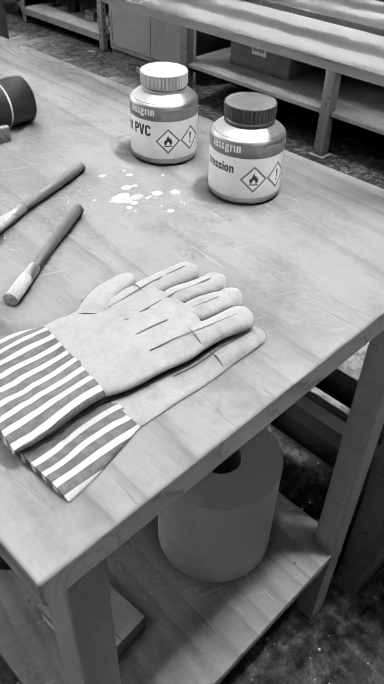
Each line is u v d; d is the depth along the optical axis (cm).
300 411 115.1
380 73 81.1
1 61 109.9
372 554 119.0
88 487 42.6
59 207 71.4
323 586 117.9
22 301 58.0
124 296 54.9
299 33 94.3
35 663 94.9
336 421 112.2
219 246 66.0
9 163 79.6
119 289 55.8
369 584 131.4
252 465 98.0
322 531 108.1
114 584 104.7
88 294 59.1
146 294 55.5
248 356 53.0
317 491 148.8
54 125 89.2
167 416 47.6
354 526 117.6
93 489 42.4
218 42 355.9
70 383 46.8
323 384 142.6
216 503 92.5
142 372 48.7
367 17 102.4
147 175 78.1
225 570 103.2
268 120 68.3
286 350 53.7
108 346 49.8
